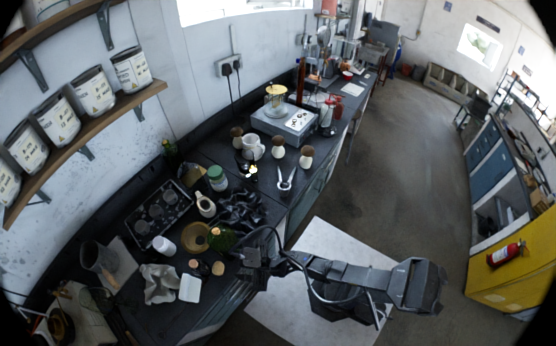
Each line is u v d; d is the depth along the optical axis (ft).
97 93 1.155
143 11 1.372
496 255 2.326
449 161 6.707
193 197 2.472
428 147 7.294
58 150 1.001
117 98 1.500
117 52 1.420
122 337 1.118
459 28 8.177
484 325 2.076
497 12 4.683
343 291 1.516
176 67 2.202
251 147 2.724
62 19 0.507
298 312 1.731
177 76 2.268
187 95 2.604
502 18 4.635
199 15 7.554
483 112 6.803
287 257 1.413
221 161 2.913
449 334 2.410
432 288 0.686
